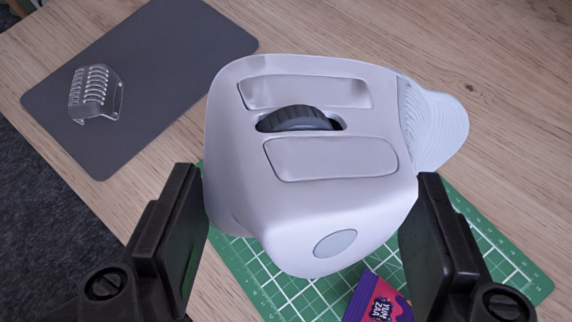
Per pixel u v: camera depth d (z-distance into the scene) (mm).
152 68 462
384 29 471
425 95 147
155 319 98
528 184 381
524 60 441
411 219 120
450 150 166
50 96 454
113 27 496
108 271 94
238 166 87
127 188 404
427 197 110
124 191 403
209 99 116
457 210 372
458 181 387
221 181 108
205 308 351
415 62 448
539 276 344
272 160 83
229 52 466
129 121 434
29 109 448
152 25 490
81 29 498
